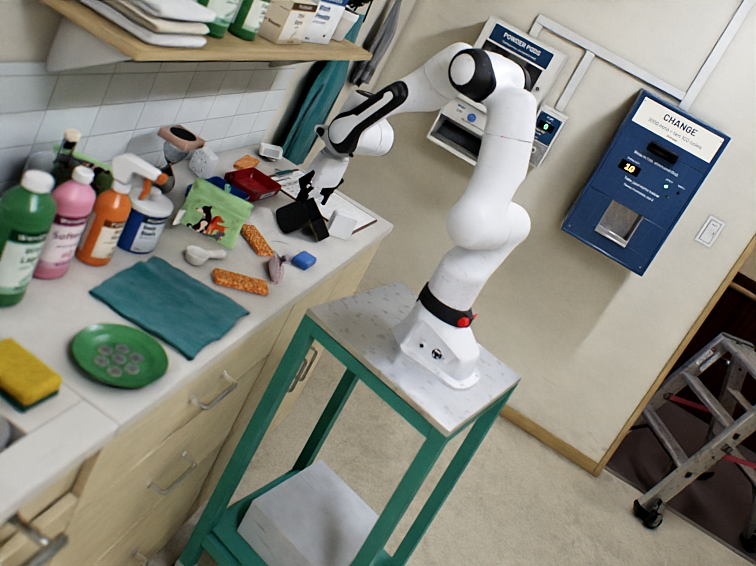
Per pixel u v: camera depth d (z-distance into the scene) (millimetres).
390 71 3207
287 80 2310
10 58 1225
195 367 1232
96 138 1552
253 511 1737
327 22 1881
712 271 2971
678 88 2908
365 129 1757
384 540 1494
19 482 885
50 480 923
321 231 1885
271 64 2124
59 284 1253
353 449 2592
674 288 3019
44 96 1338
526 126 1538
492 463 2927
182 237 1597
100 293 1273
